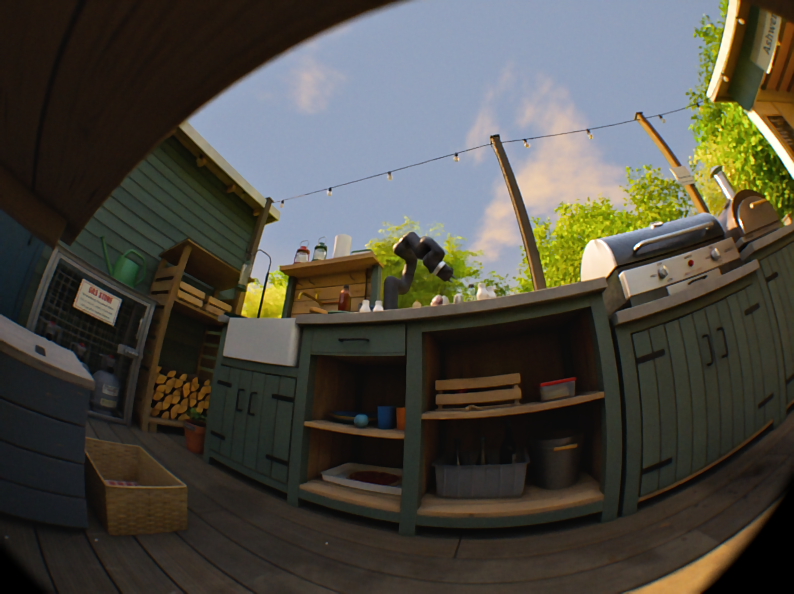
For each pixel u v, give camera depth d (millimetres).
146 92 118
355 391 1440
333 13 94
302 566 350
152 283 1773
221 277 2210
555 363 1120
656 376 506
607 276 868
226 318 1428
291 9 92
